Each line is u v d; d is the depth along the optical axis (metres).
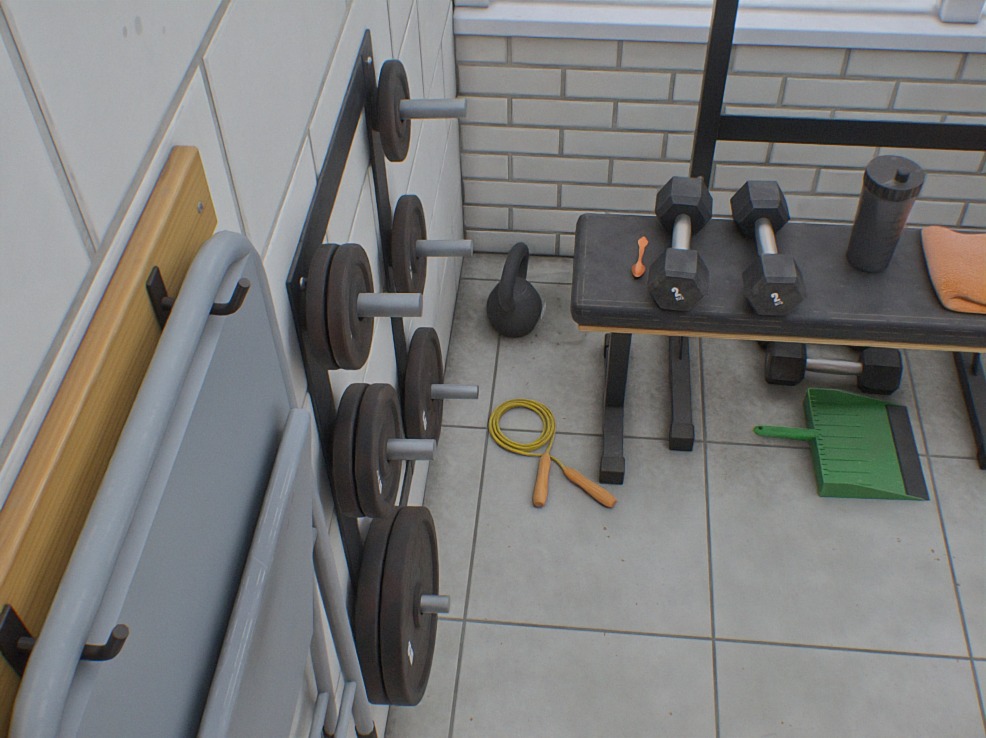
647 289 1.929
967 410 2.289
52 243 0.589
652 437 2.266
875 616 1.981
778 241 2.007
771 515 2.130
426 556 1.622
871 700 1.874
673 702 1.878
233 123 0.876
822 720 1.852
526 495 2.172
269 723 0.867
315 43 1.121
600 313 1.911
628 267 1.967
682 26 2.137
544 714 1.867
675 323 1.908
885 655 1.929
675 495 2.166
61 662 0.509
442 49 2.066
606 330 1.952
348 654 1.206
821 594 2.013
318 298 1.055
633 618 1.986
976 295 1.869
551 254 2.634
